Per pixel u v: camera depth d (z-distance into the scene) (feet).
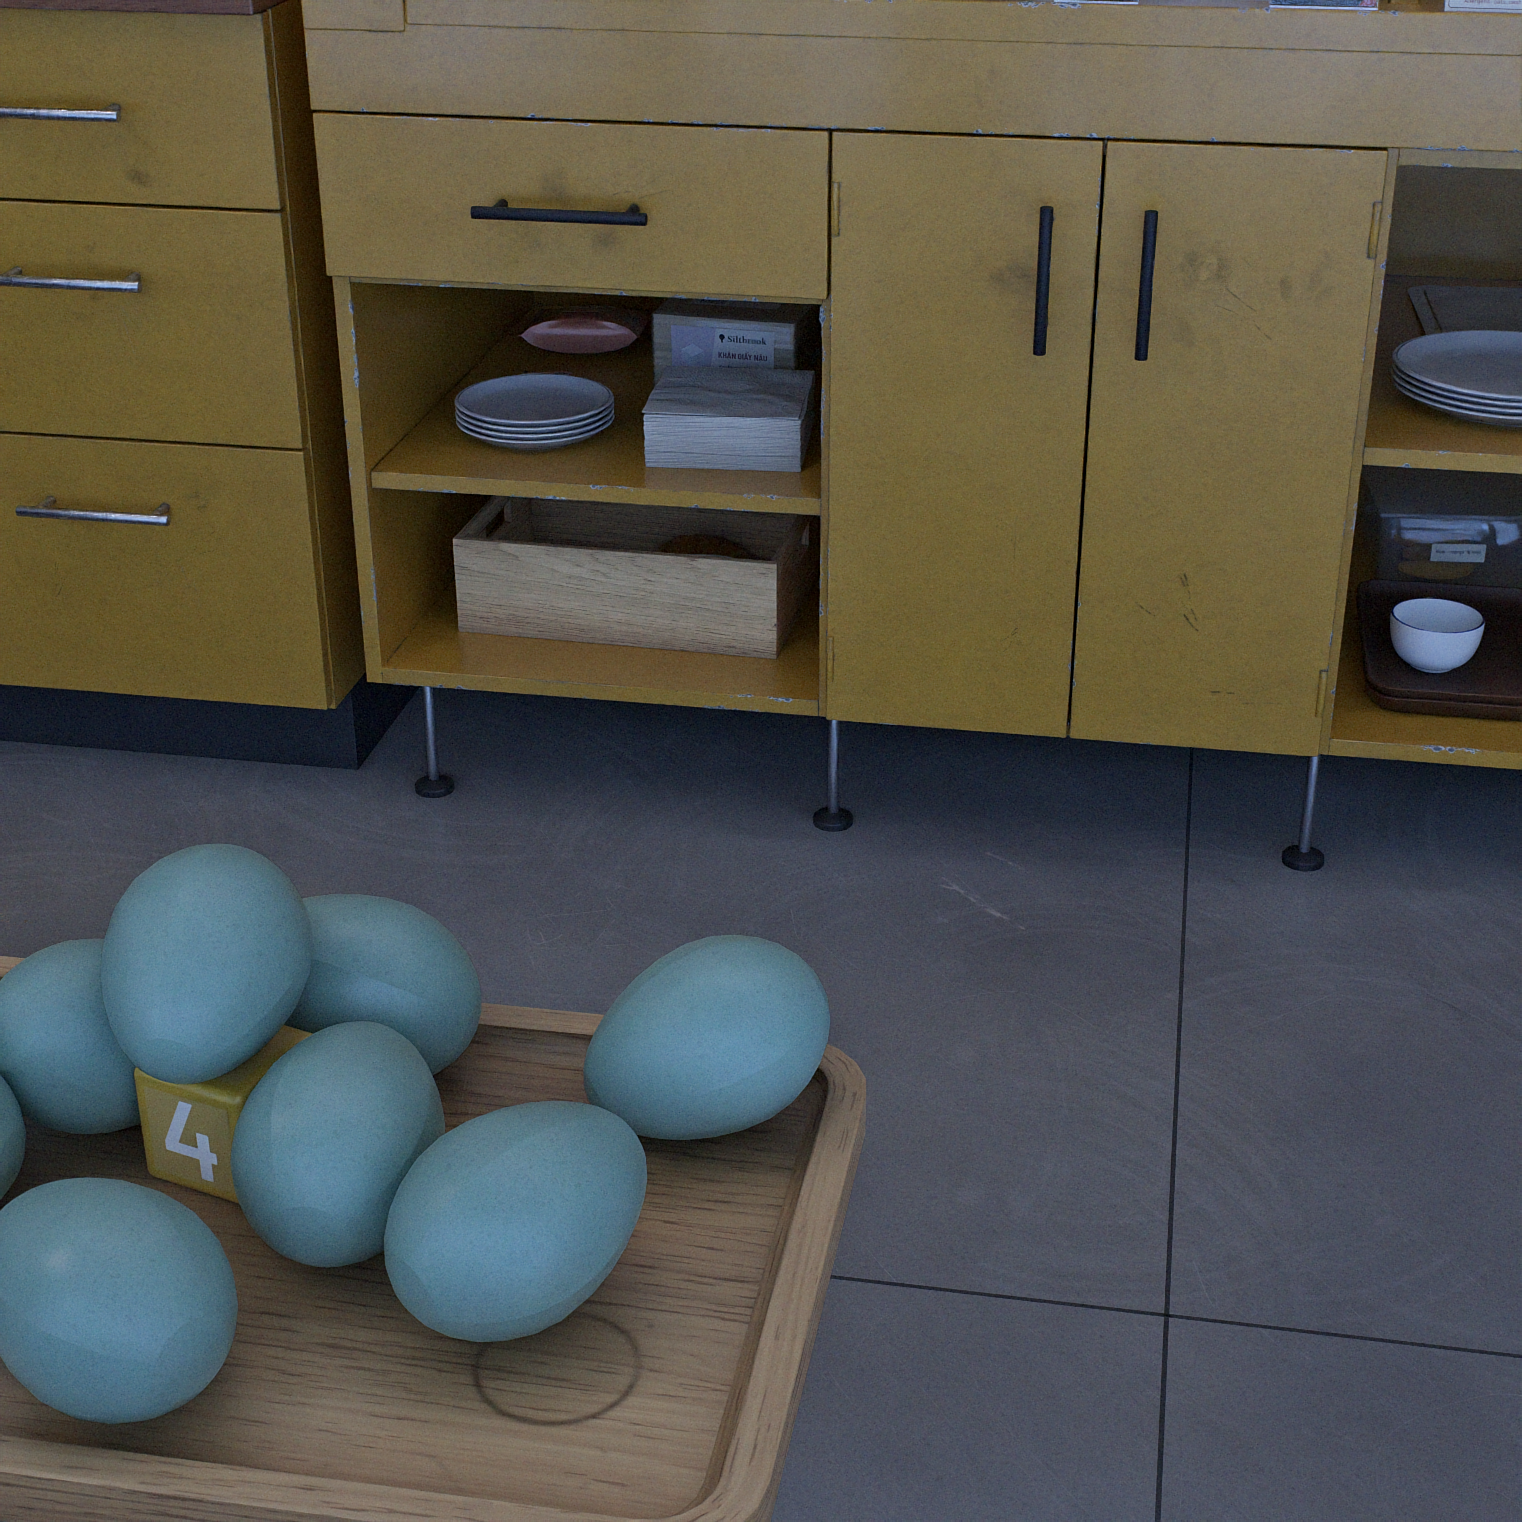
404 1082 2.170
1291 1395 5.733
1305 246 6.982
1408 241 9.071
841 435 7.502
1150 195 6.997
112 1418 1.950
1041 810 8.470
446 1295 2.008
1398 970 7.488
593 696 8.154
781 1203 2.291
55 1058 2.259
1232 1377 5.791
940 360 7.335
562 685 8.157
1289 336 7.108
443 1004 2.387
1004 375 7.319
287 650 8.330
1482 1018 7.237
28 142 7.663
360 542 8.052
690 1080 2.279
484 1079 2.482
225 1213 2.279
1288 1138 6.680
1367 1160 6.586
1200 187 6.961
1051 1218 6.355
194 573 8.260
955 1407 5.697
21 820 8.418
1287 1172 6.537
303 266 7.834
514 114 7.235
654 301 9.718
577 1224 2.031
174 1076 2.167
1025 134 6.987
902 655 7.803
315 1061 2.159
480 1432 2.008
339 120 7.341
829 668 7.856
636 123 7.198
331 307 8.120
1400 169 8.959
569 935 7.692
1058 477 7.434
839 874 8.053
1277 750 7.712
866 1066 7.008
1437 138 6.782
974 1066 7.007
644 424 7.959
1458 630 8.164
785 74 7.034
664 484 7.851
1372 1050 7.080
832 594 7.751
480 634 8.519
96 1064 2.271
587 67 7.131
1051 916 7.796
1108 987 7.400
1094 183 7.011
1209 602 7.528
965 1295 6.069
